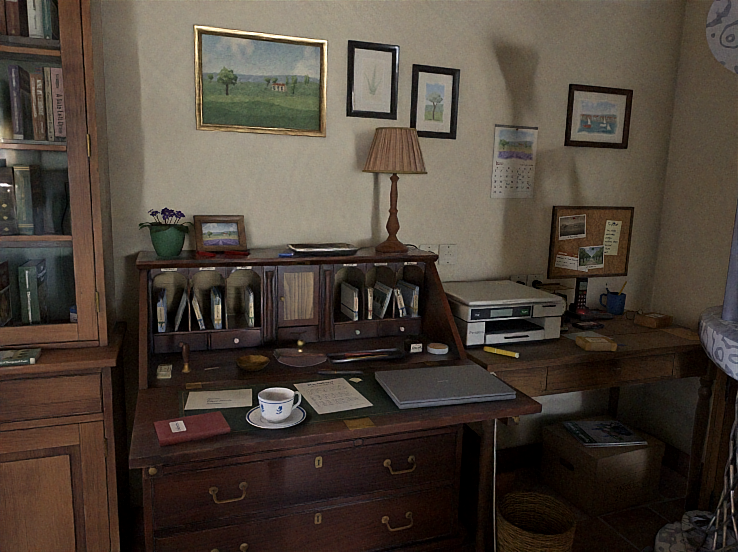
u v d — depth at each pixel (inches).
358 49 79.92
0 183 59.34
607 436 93.00
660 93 99.95
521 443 102.46
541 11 89.09
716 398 78.14
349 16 78.88
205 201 76.41
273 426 49.00
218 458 62.08
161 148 73.40
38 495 60.19
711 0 94.10
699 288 97.86
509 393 57.58
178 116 73.46
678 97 100.73
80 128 59.06
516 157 91.80
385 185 84.97
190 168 75.04
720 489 77.99
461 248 91.33
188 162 74.83
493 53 87.45
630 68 96.82
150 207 74.15
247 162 77.45
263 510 64.98
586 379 77.42
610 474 88.06
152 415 51.68
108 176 69.82
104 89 68.39
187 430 47.68
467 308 75.58
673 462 103.54
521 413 56.19
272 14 75.33
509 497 73.60
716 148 94.04
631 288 105.29
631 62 96.68
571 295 100.70
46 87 59.61
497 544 70.96
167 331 69.87
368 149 83.10
